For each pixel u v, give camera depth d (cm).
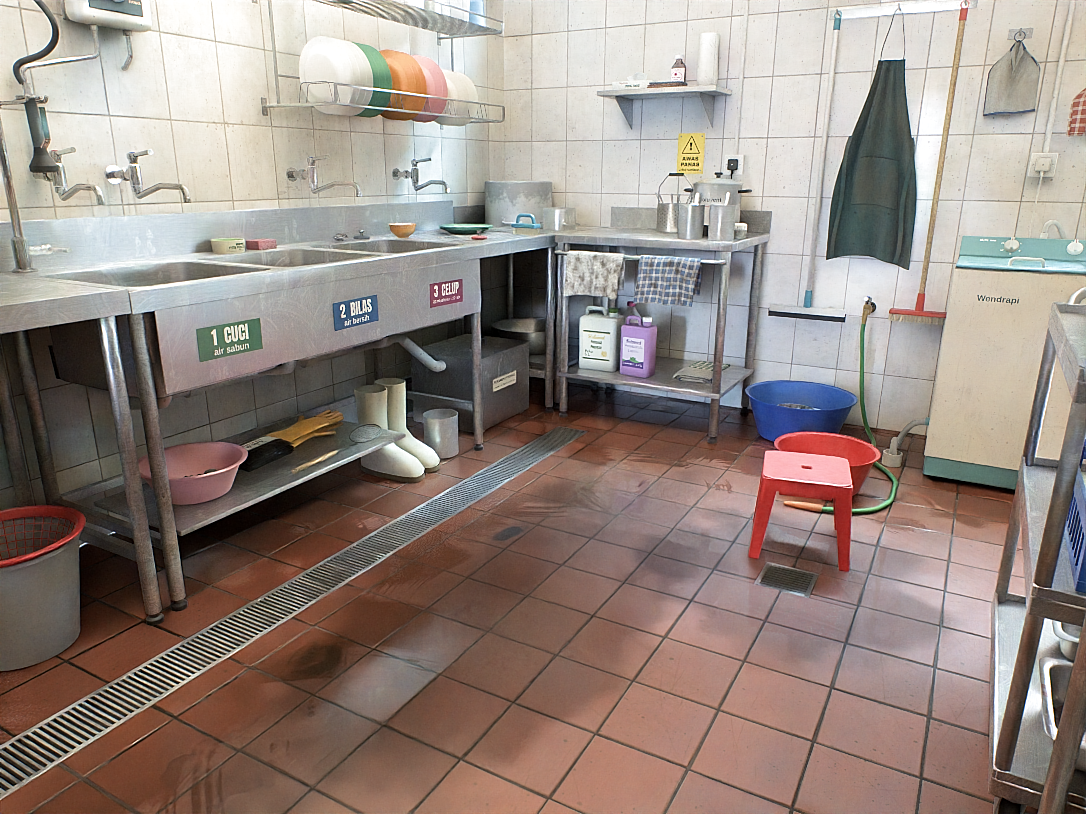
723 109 350.7
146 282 229.9
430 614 203.3
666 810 141.3
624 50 365.9
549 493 280.0
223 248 255.8
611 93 349.6
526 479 292.6
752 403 337.1
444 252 276.1
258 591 213.7
